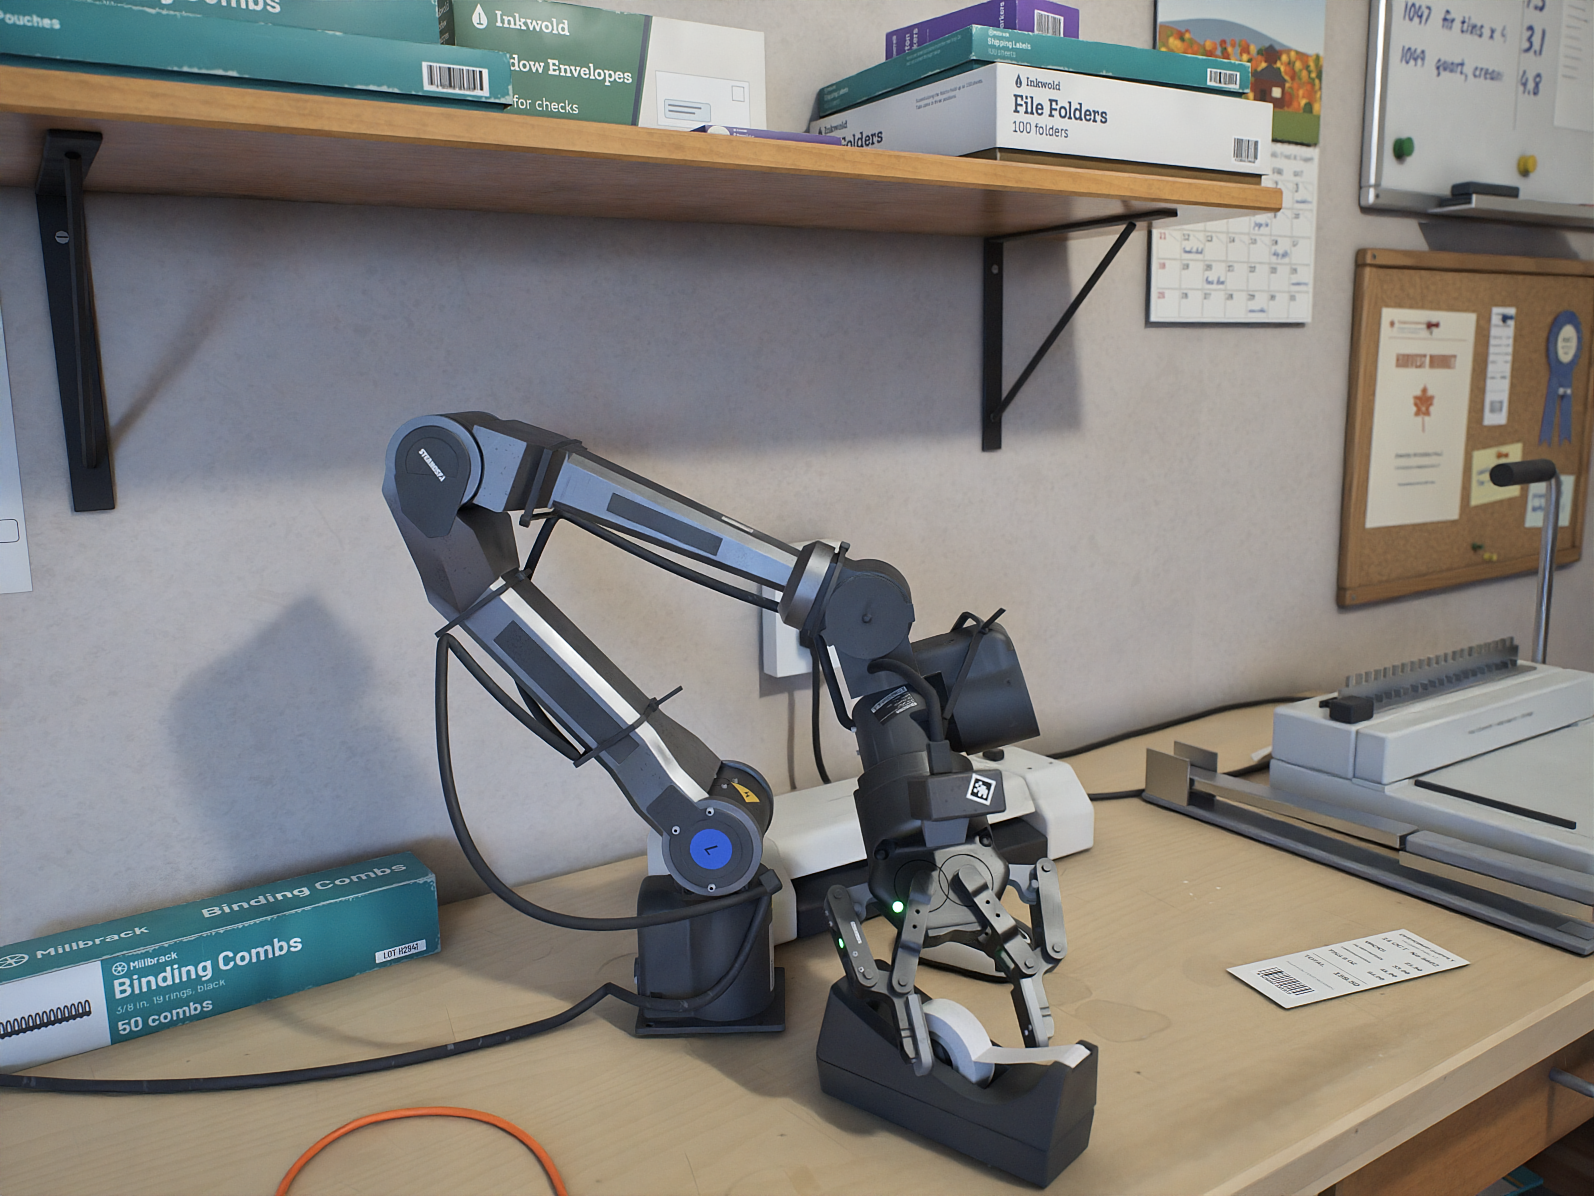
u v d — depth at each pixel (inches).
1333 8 57.11
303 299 35.01
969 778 25.56
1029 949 27.03
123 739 34.06
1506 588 72.39
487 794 40.02
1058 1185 24.98
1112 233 47.29
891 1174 25.43
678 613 42.90
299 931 33.34
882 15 44.05
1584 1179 78.80
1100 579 53.96
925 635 49.04
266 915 32.89
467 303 37.51
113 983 30.88
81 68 23.45
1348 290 60.56
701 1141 26.66
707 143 29.91
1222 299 55.10
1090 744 53.13
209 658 34.96
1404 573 65.67
